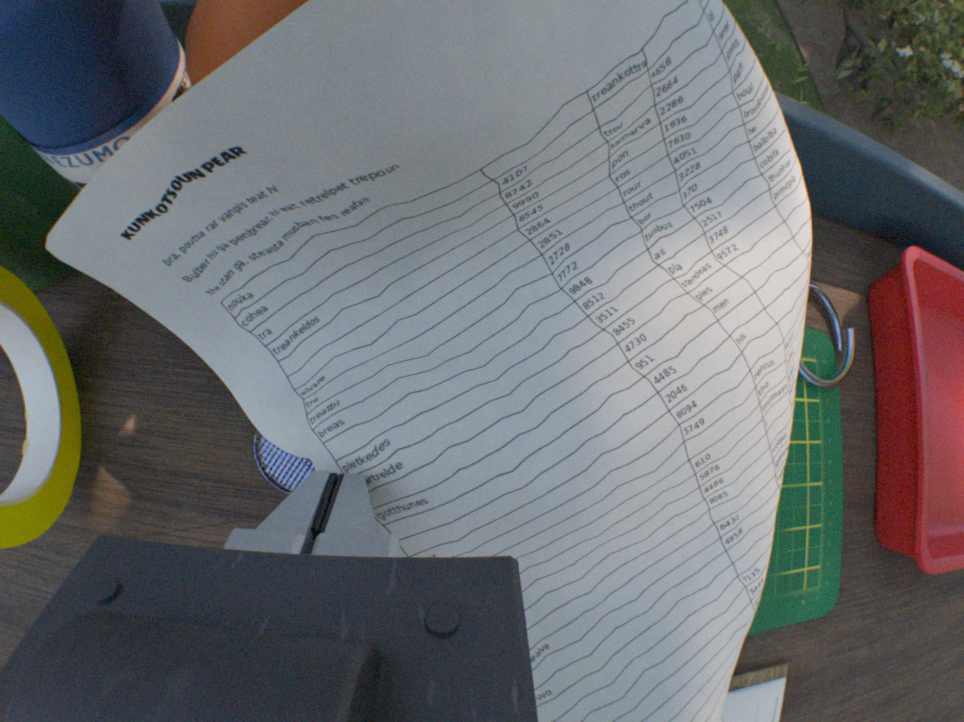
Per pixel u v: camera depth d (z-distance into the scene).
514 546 0.155
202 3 0.080
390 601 0.079
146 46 0.089
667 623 0.163
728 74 0.123
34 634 0.062
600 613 0.165
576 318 0.164
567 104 0.108
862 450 0.247
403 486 0.140
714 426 0.152
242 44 0.079
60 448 0.159
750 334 0.151
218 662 0.051
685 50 0.112
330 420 0.141
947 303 0.269
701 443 0.152
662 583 0.167
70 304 0.187
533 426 0.146
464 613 0.077
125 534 0.175
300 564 0.086
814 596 0.221
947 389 0.272
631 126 0.126
